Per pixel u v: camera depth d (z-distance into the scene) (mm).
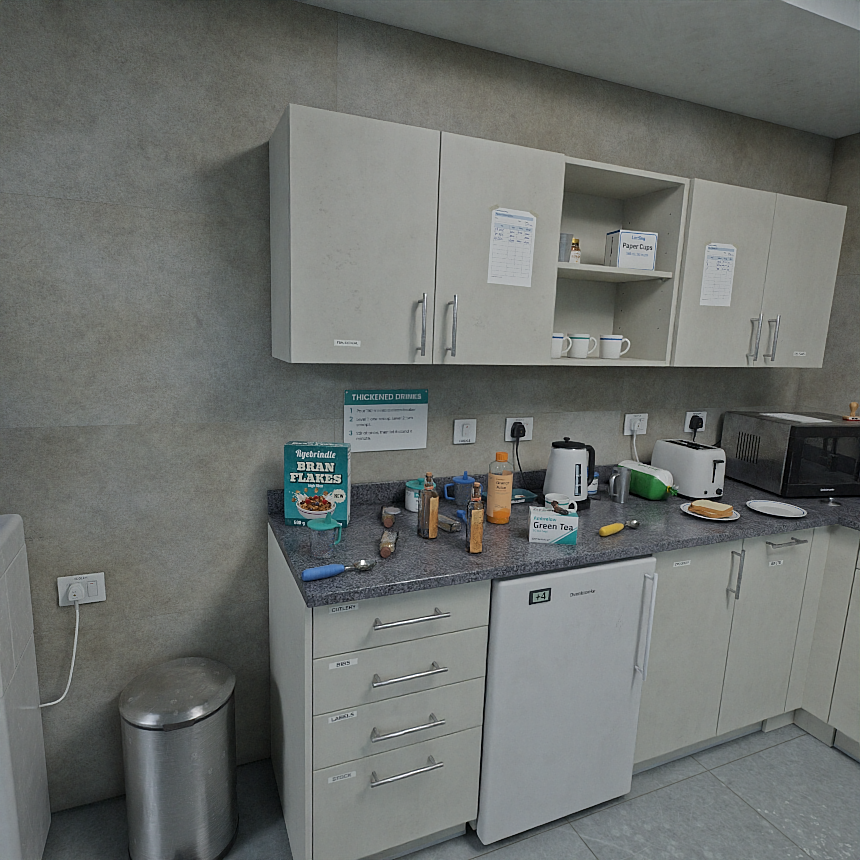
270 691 1941
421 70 1780
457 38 1785
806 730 2228
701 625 1883
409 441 1983
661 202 1977
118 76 1480
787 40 1730
